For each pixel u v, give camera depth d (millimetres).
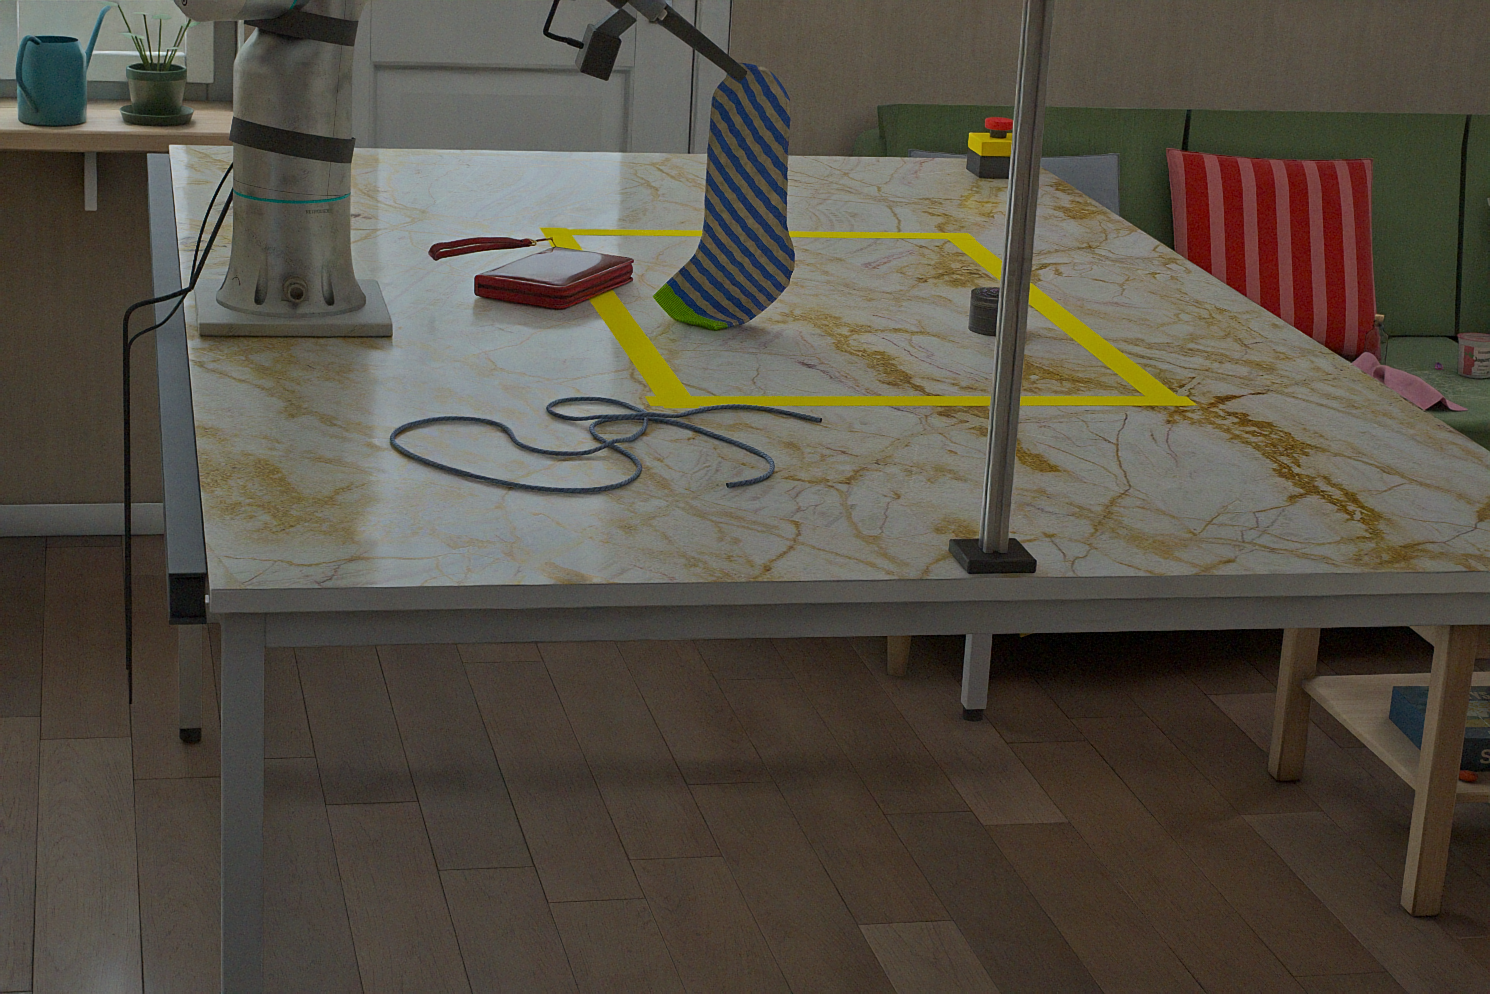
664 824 4054
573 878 3865
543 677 4584
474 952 3638
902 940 3738
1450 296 5249
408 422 2740
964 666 4498
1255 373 3105
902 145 4991
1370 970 3728
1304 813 4219
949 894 3882
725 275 3174
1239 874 3996
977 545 2430
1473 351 4948
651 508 2520
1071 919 3827
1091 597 2410
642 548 2411
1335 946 3791
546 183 3908
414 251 3457
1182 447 2805
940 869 3959
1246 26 5325
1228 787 4298
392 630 2305
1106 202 4964
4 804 3996
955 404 2912
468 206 3731
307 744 4263
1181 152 5052
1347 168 5081
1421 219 5212
